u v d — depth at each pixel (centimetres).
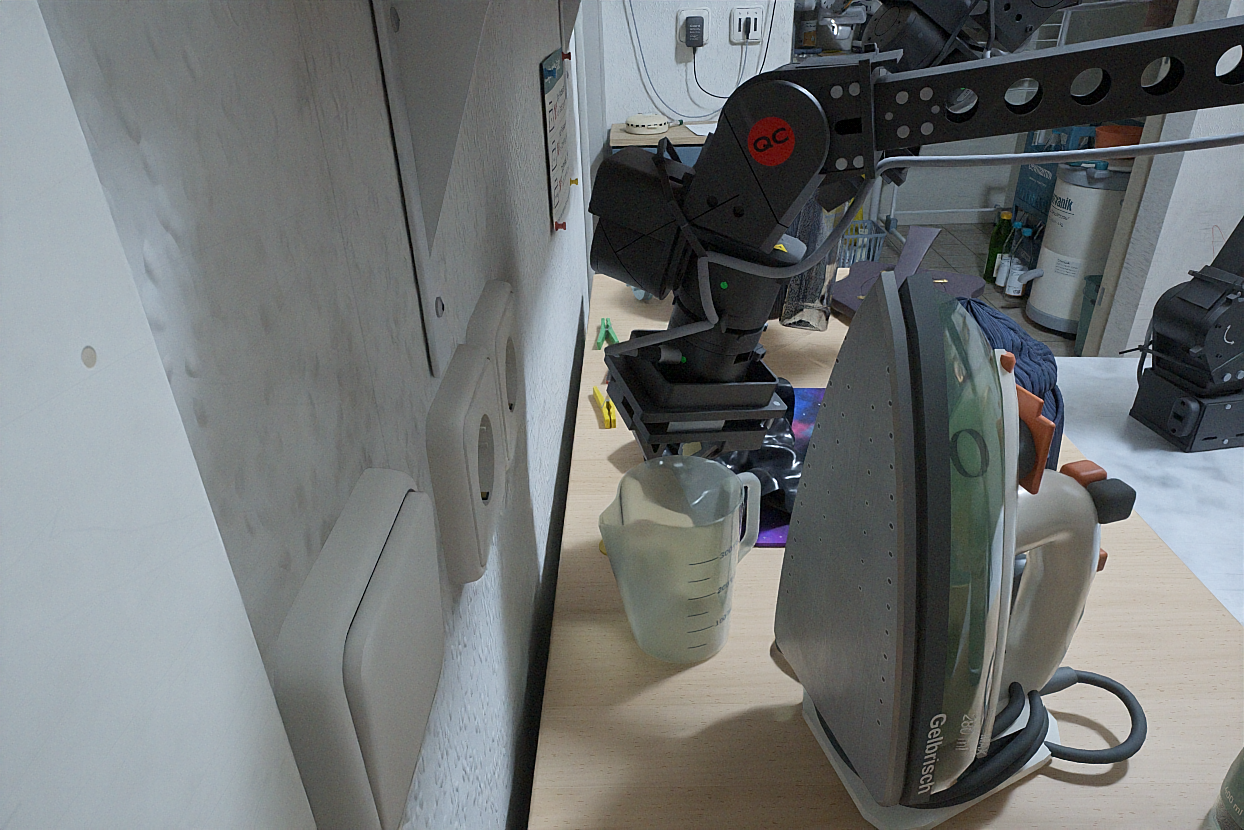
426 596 23.4
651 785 43.1
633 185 45.3
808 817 41.3
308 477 19.0
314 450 19.4
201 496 12.2
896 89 39.6
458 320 35.2
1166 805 41.4
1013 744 40.2
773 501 63.1
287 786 14.9
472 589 36.9
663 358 49.0
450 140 27.0
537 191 64.8
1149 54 35.6
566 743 45.5
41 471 9.0
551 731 46.3
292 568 18.1
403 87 26.3
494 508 35.7
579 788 43.0
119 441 10.3
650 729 46.2
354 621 18.4
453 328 34.2
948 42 67.7
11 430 8.6
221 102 15.5
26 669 8.8
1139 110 36.6
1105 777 42.9
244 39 16.5
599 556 59.7
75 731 9.5
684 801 42.2
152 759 10.9
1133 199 237.3
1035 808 41.4
